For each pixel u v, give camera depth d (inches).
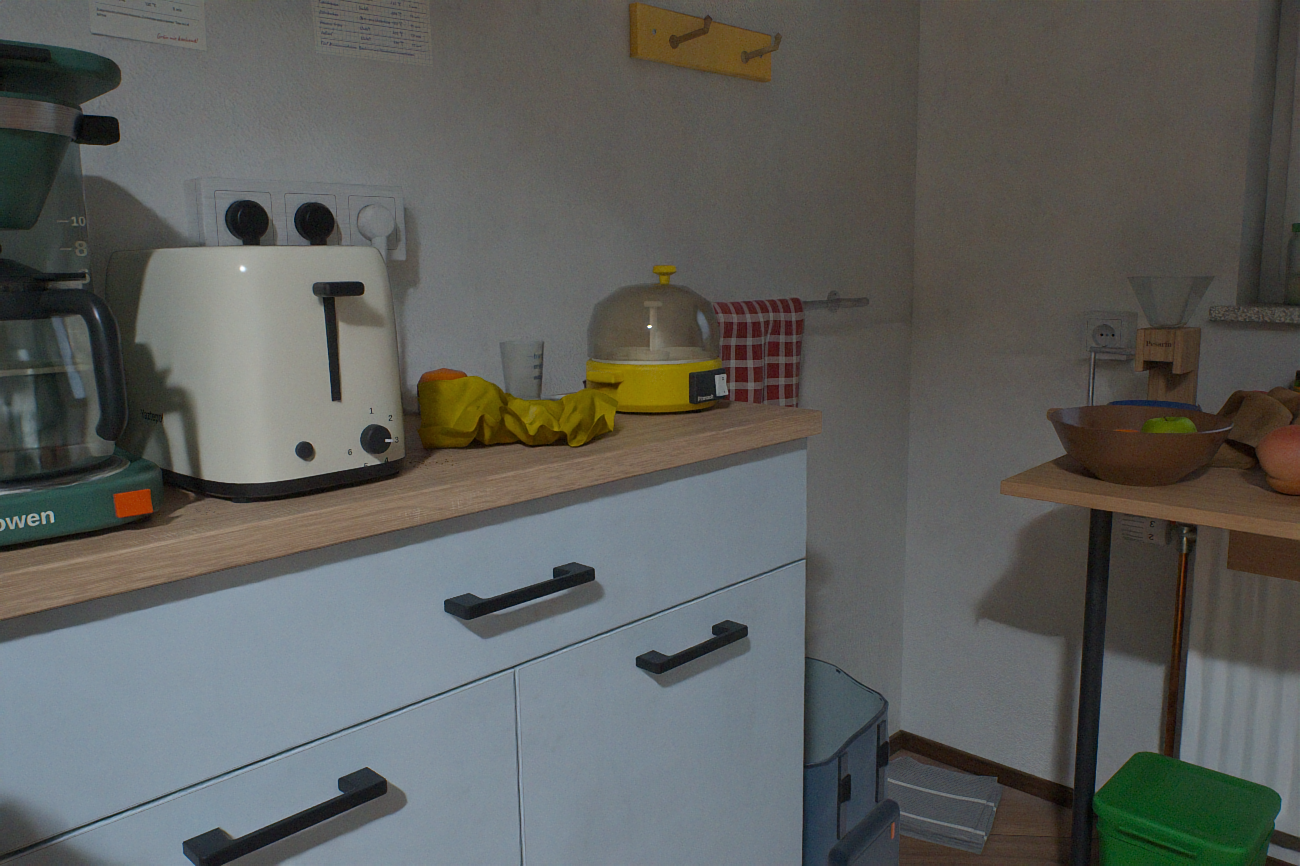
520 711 35.96
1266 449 45.51
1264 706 61.11
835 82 68.78
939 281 77.41
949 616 80.38
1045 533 74.04
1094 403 70.41
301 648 29.52
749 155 62.95
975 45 73.12
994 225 73.83
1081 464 49.95
